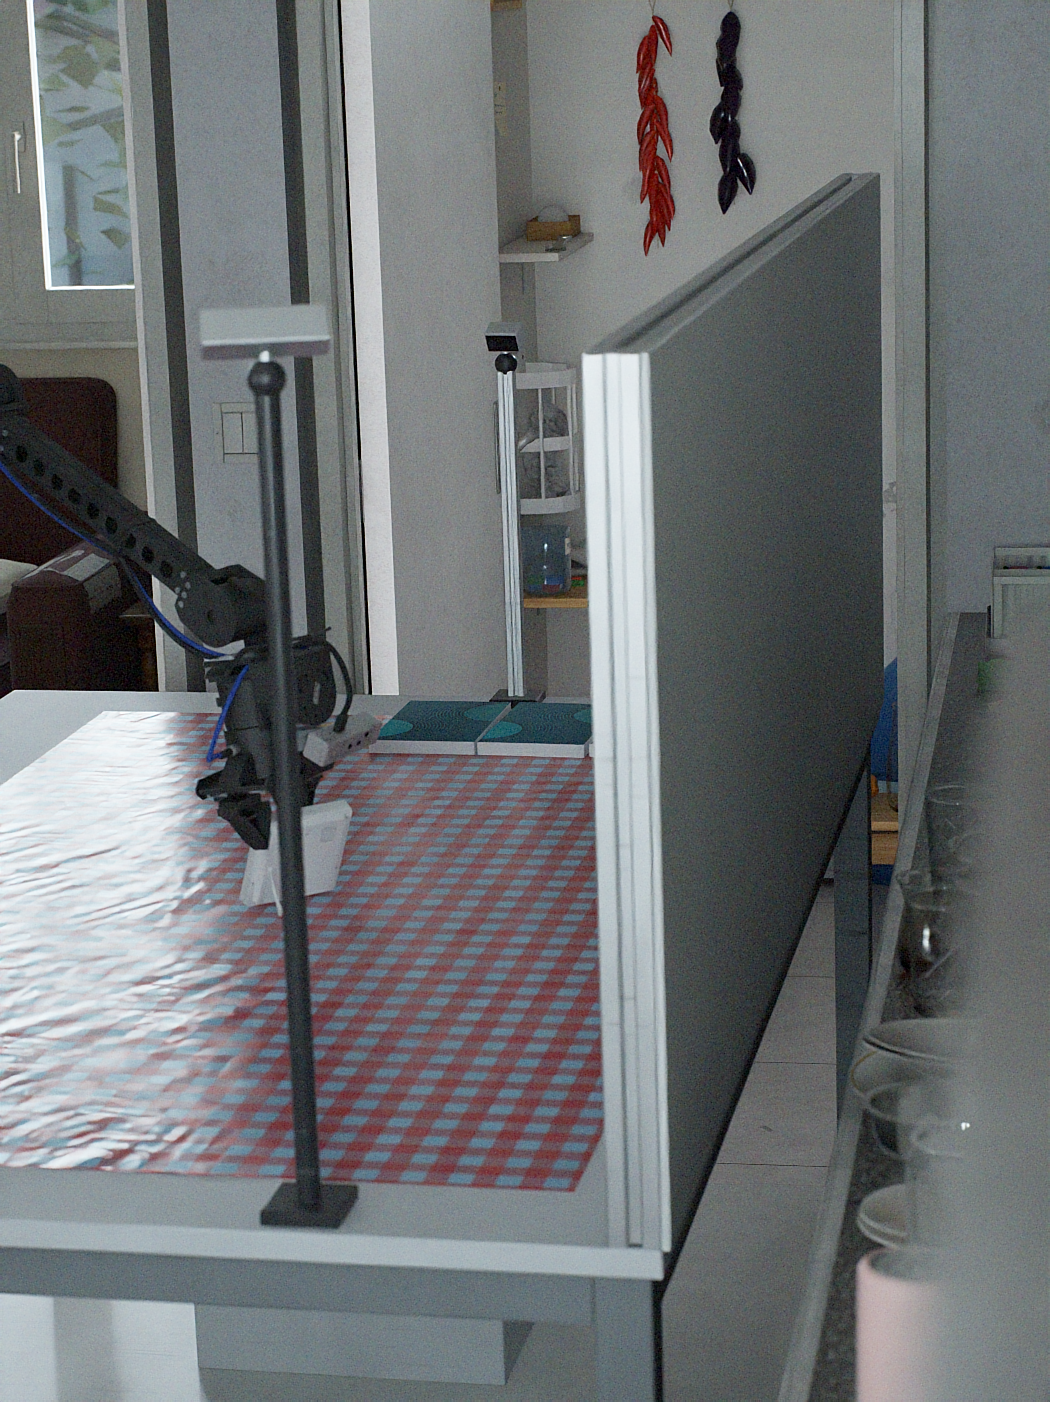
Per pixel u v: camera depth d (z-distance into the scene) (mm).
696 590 2346
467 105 4879
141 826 3439
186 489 4443
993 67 4069
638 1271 2273
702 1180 2528
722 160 6080
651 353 2130
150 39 4258
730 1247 3865
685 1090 2324
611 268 6226
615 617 2175
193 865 3282
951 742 3548
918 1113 2307
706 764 2408
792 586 2938
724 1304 3703
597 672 2177
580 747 3664
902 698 4313
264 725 3030
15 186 7076
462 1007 2806
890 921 2902
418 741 3708
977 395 4168
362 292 4392
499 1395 3488
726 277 2595
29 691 4111
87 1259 2371
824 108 6084
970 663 3935
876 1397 1668
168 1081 2645
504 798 3502
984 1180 247
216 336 2191
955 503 4206
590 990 2840
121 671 6637
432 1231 2315
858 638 3564
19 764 3732
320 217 4267
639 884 2206
